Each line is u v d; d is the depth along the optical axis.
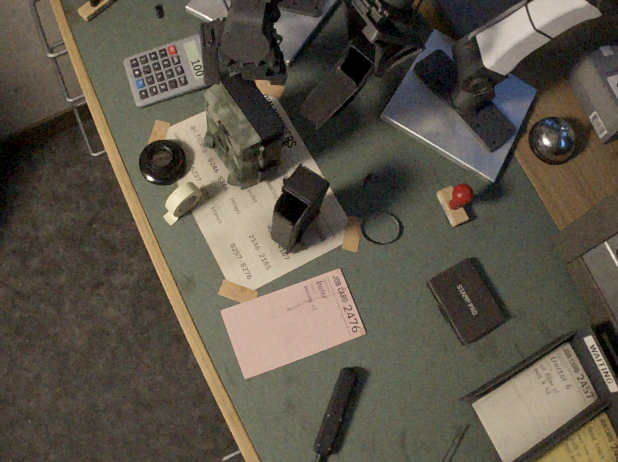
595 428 0.891
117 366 1.790
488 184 1.038
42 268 1.856
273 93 1.047
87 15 1.044
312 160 1.016
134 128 1.003
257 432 0.874
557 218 1.032
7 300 1.811
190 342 0.905
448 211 0.995
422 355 0.934
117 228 1.923
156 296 1.870
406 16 0.731
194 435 1.752
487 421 0.879
